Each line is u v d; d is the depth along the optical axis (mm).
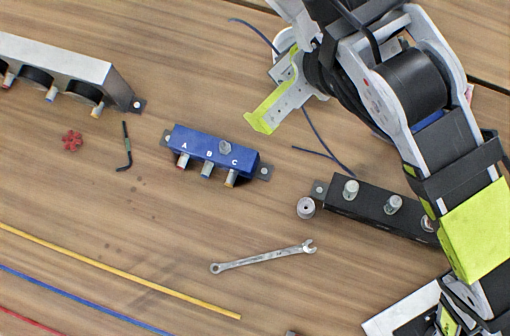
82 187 1037
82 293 1012
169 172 1043
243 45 1077
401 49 515
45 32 1078
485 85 1089
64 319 1005
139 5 1086
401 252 1029
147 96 1061
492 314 546
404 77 446
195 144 999
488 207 506
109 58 1071
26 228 1026
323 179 1044
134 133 1052
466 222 504
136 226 1029
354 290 1019
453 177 483
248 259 1018
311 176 1045
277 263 1024
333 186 987
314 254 1027
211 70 1069
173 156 1047
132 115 1056
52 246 1014
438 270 1026
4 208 1030
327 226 1034
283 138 1053
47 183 1037
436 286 1003
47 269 1017
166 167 1044
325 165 1048
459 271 529
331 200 984
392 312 997
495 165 497
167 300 1013
